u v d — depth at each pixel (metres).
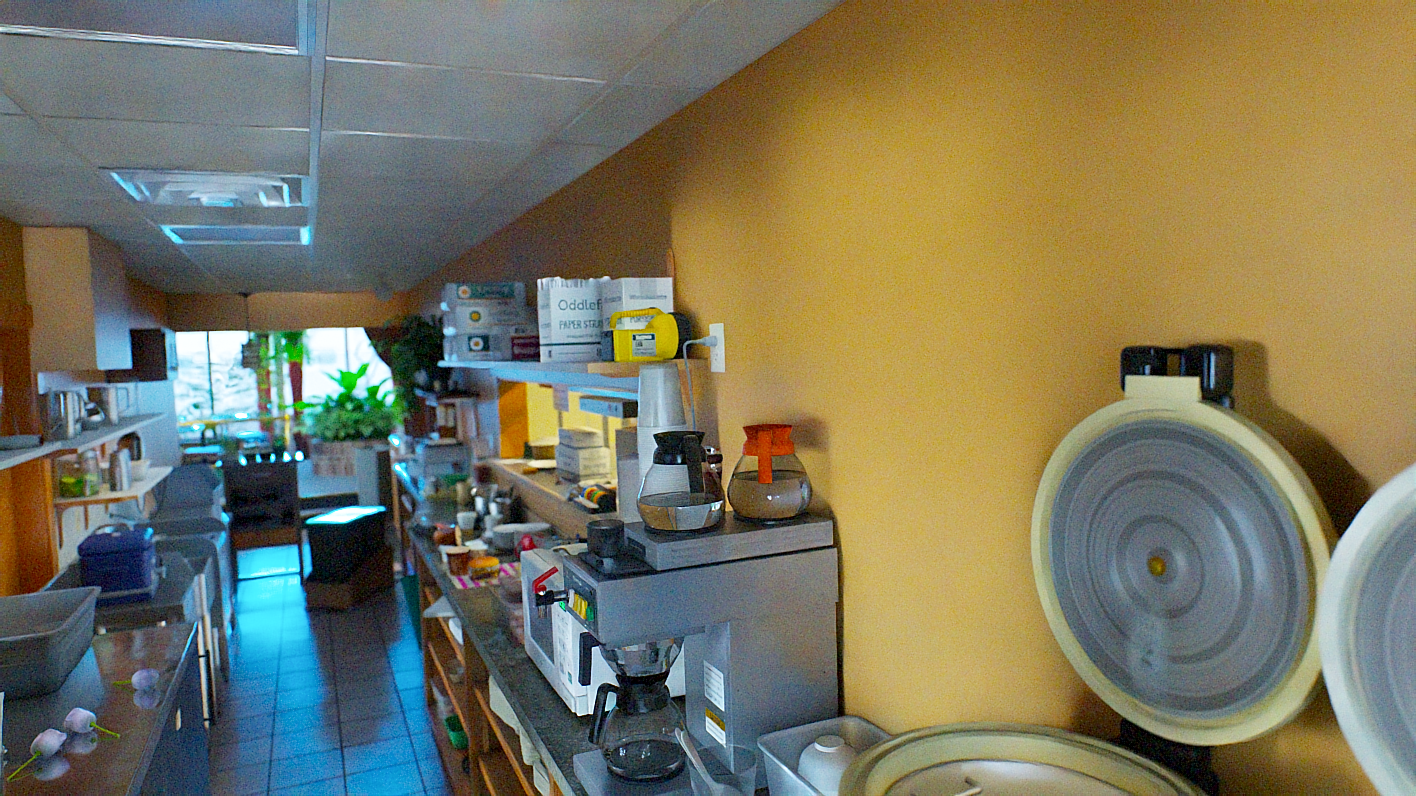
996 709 1.305
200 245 4.426
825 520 1.662
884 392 1.516
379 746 4.120
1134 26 1.024
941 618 1.411
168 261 5.061
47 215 3.365
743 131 1.932
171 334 5.269
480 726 2.978
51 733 1.985
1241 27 0.906
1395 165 0.784
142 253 4.645
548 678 2.148
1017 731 1.043
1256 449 0.846
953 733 1.037
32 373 3.614
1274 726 0.836
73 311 3.660
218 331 7.555
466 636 2.935
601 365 2.090
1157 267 1.016
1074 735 1.017
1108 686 1.019
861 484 1.596
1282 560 0.833
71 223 3.587
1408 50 0.768
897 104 1.437
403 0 1.467
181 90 1.893
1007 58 1.210
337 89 1.939
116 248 4.232
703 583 1.546
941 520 1.397
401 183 3.046
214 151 2.463
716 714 1.639
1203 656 0.907
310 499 9.680
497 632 2.594
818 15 1.616
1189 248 0.978
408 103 2.073
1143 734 0.972
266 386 11.601
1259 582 0.854
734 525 1.647
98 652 2.701
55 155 2.419
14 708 2.268
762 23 1.639
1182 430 0.921
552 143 2.547
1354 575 0.735
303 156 2.573
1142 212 1.030
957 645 1.378
